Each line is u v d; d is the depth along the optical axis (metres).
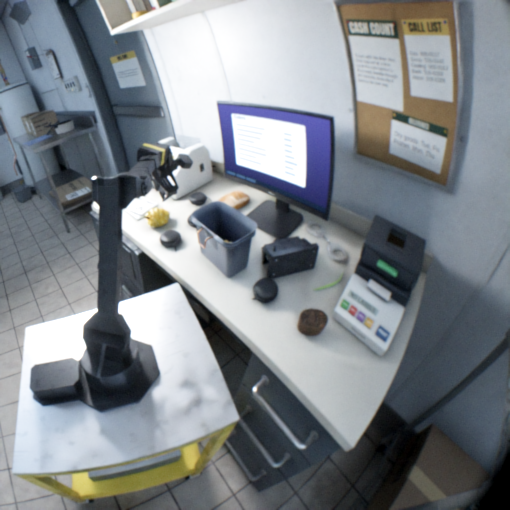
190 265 0.765
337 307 0.312
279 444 0.316
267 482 0.317
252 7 0.528
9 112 3.765
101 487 0.620
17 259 2.761
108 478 0.634
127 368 0.497
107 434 0.441
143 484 0.569
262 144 0.654
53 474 0.410
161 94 1.384
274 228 0.674
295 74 0.515
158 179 0.826
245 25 0.613
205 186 1.117
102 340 0.524
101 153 2.739
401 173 0.196
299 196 0.549
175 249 0.849
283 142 0.559
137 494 0.647
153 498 0.598
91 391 0.550
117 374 0.494
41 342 0.762
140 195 0.513
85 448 0.428
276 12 0.445
